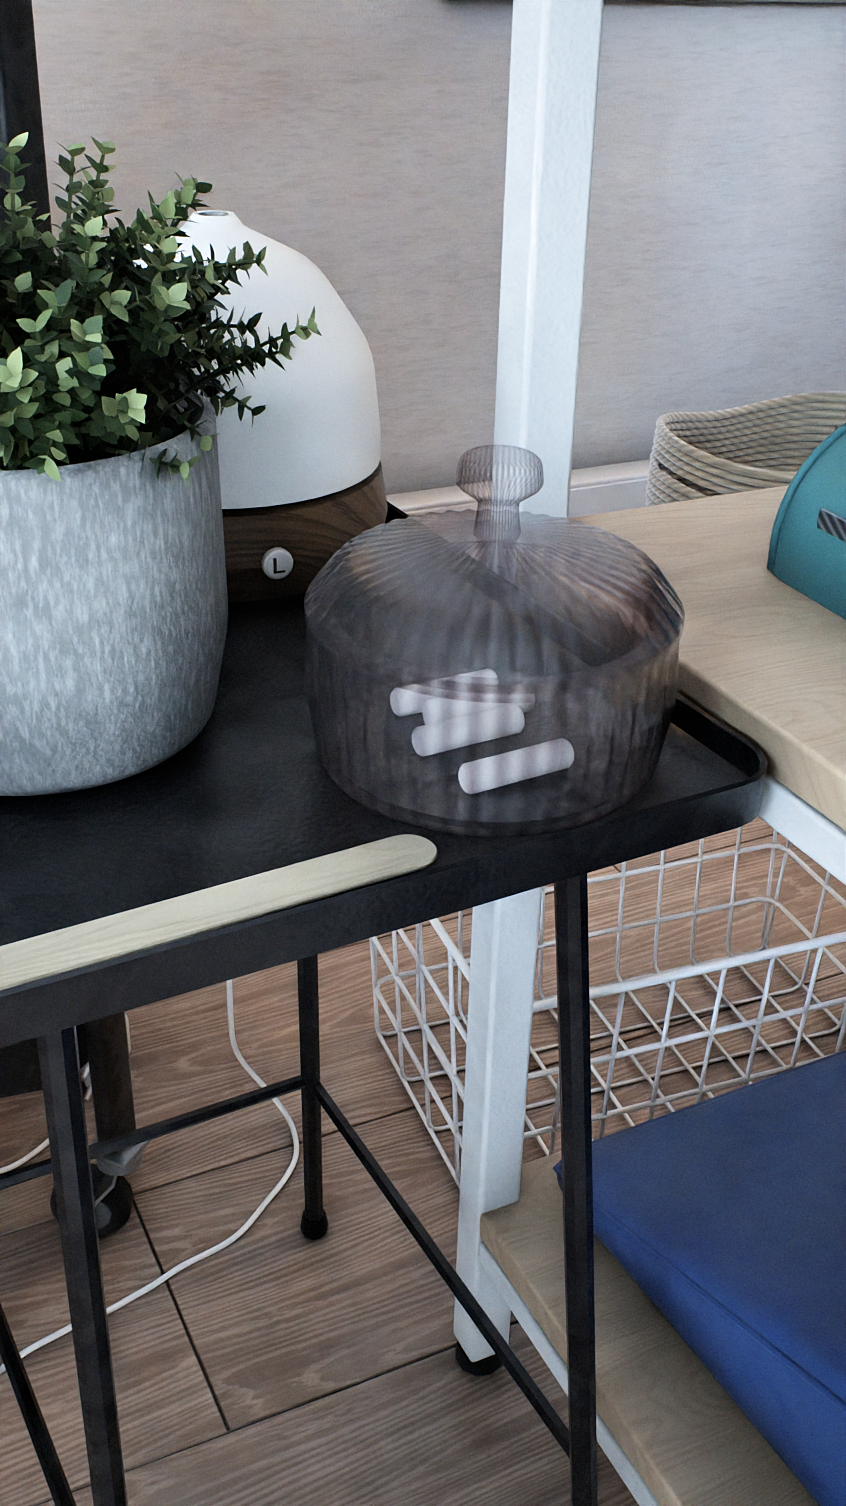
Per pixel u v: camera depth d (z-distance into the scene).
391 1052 1.094
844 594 0.546
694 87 1.635
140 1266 0.914
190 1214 0.952
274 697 0.528
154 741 0.467
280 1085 0.856
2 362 0.387
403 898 0.409
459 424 1.697
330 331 0.577
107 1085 0.866
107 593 0.430
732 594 0.567
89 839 0.444
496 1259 0.777
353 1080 1.066
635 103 1.613
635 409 1.792
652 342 1.760
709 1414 0.680
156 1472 0.792
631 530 0.625
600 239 1.669
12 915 0.410
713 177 1.696
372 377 0.602
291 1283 0.905
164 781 0.475
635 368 1.766
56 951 0.393
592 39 0.522
